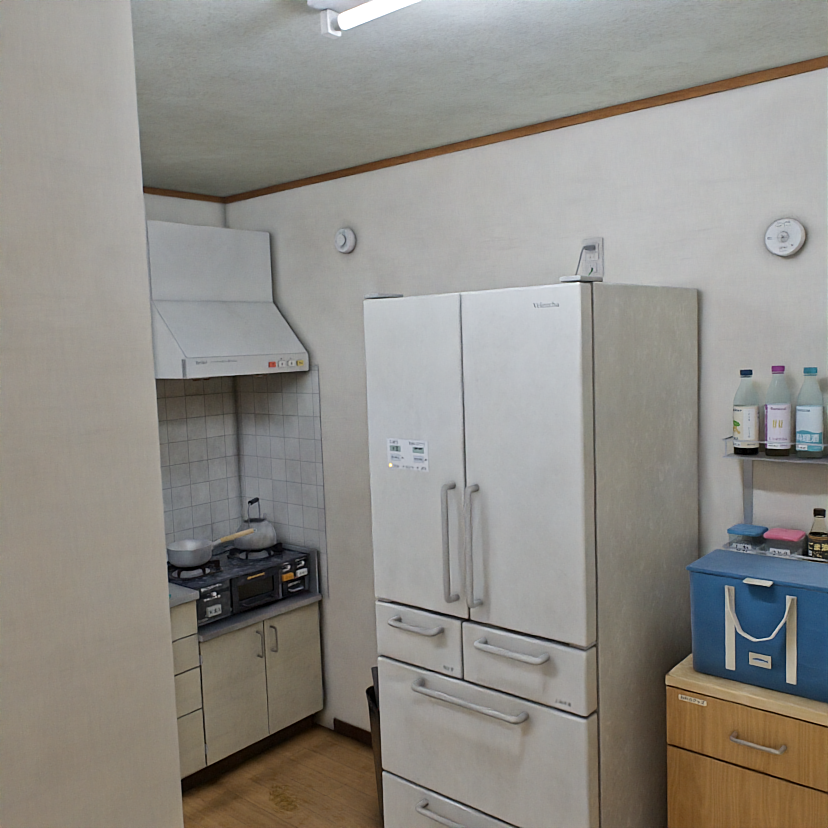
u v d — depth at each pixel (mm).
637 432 2218
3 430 1058
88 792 1165
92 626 1161
